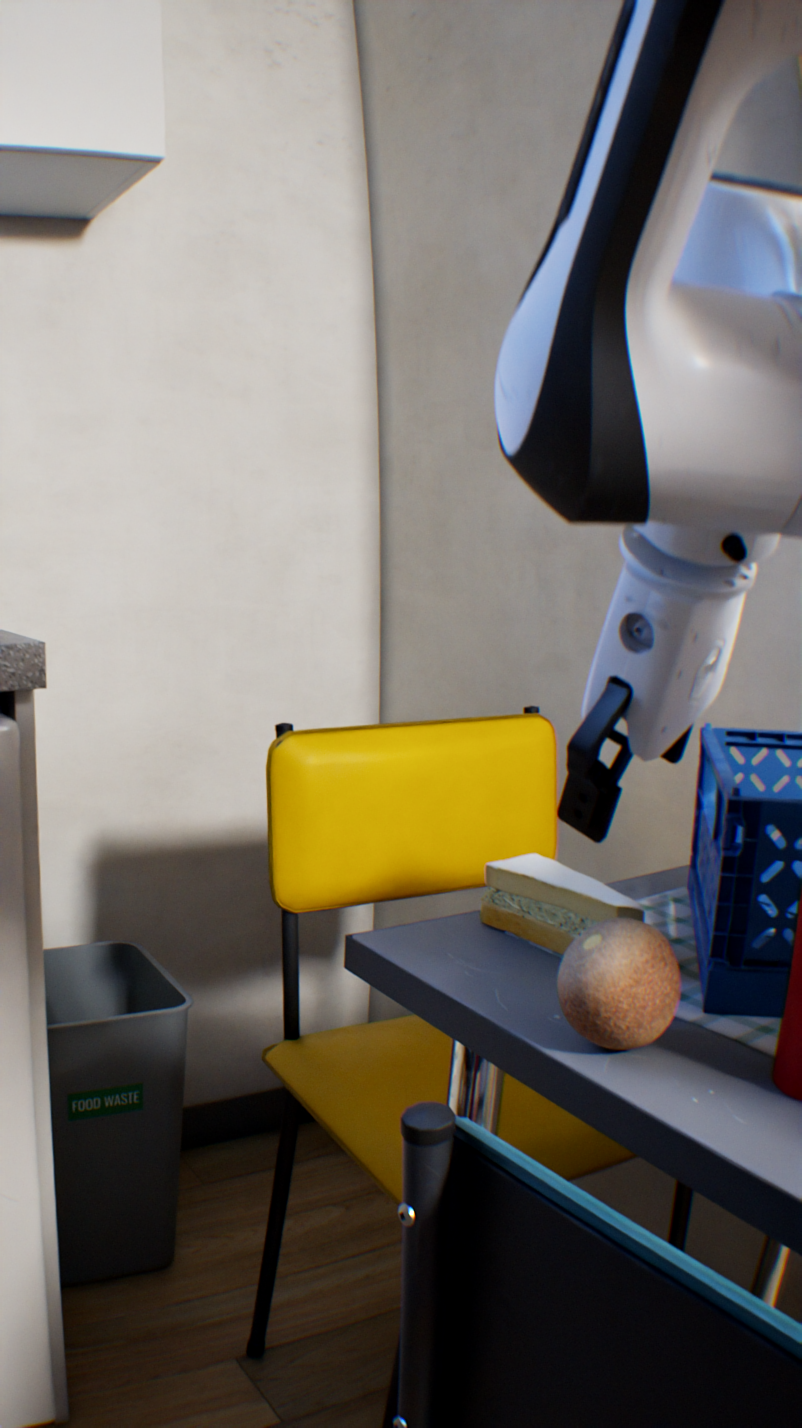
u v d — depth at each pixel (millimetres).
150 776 1713
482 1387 371
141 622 1676
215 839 1764
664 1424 275
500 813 1228
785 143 923
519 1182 342
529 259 1360
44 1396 1088
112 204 1573
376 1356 1249
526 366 375
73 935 1706
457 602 1605
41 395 1580
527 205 1344
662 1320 276
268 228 1658
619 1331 295
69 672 1649
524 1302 342
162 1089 1420
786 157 926
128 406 1625
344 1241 1523
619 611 524
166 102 1576
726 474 357
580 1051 557
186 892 1759
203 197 1617
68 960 1628
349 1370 1226
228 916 1790
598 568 1312
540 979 661
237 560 1714
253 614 1734
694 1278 263
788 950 556
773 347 341
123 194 1576
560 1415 325
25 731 1026
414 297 1626
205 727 1732
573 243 346
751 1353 242
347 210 1699
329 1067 1119
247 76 1611
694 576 503
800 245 365
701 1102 483
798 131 903
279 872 1181
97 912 1714
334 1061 1131
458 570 1596
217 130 1609
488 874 759
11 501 1587
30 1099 1035
